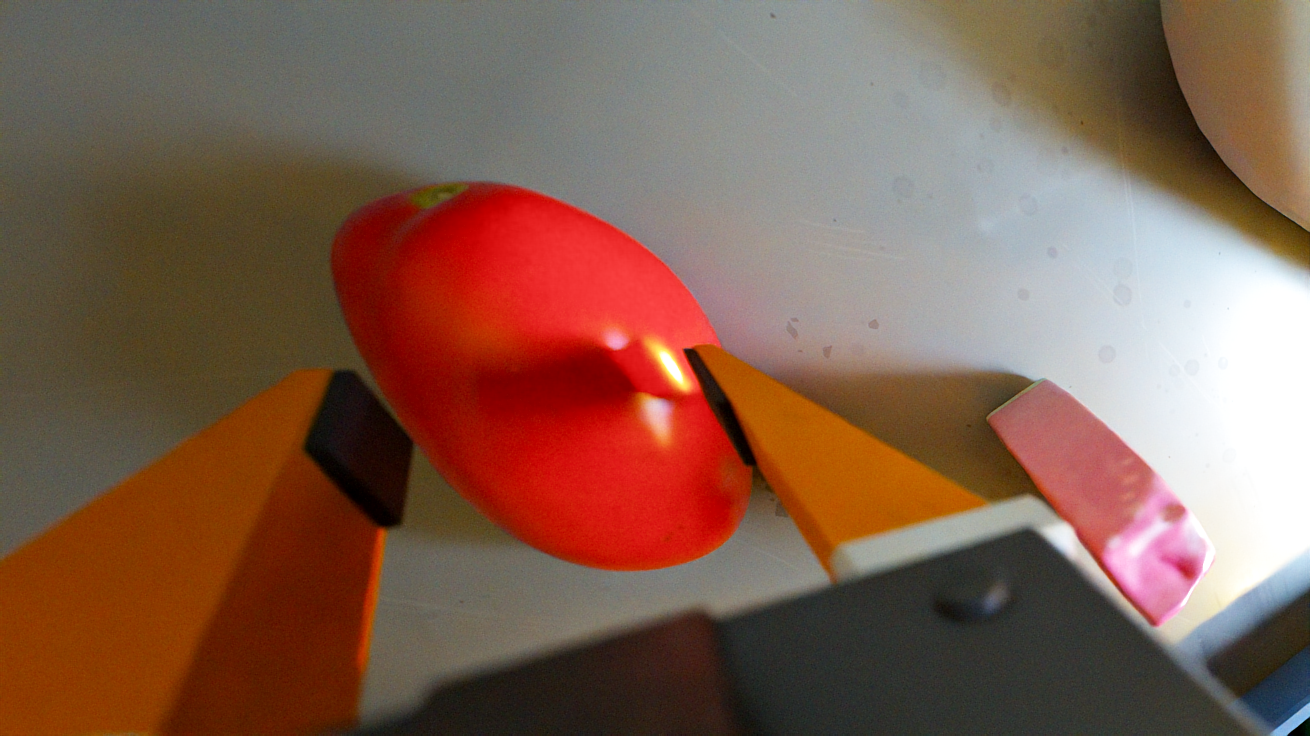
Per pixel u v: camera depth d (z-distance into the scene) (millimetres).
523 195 104
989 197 160
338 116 108
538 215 103
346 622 64
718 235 138
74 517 56
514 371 103
